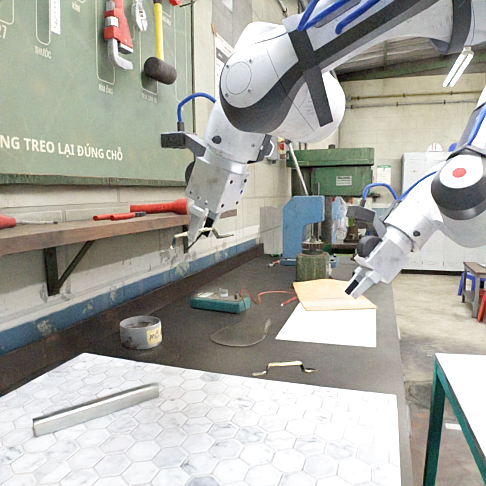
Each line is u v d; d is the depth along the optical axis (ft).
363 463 1.594
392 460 1.603
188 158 4.520
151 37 3.681
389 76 20.030
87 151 2.931
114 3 2.906
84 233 2.220
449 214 2.100
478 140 2.127
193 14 4.469
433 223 2.384
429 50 18.233
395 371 2.461
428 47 17.964
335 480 1.499
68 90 2.708
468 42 1.248
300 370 2.518
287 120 1.419
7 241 1.729
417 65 19.513
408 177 18.746
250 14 6.591
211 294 4.006
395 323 3.384
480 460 2.067
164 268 4.173
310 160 8.491
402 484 1.462
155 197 3.964
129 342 2.882
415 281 17.789
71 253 2.871
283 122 1.420
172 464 1.609
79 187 2.930
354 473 1.535
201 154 1.958
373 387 2.264
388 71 19.979
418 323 12.042
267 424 1.907
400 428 1.842
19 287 2.429
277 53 1.271
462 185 1.977
